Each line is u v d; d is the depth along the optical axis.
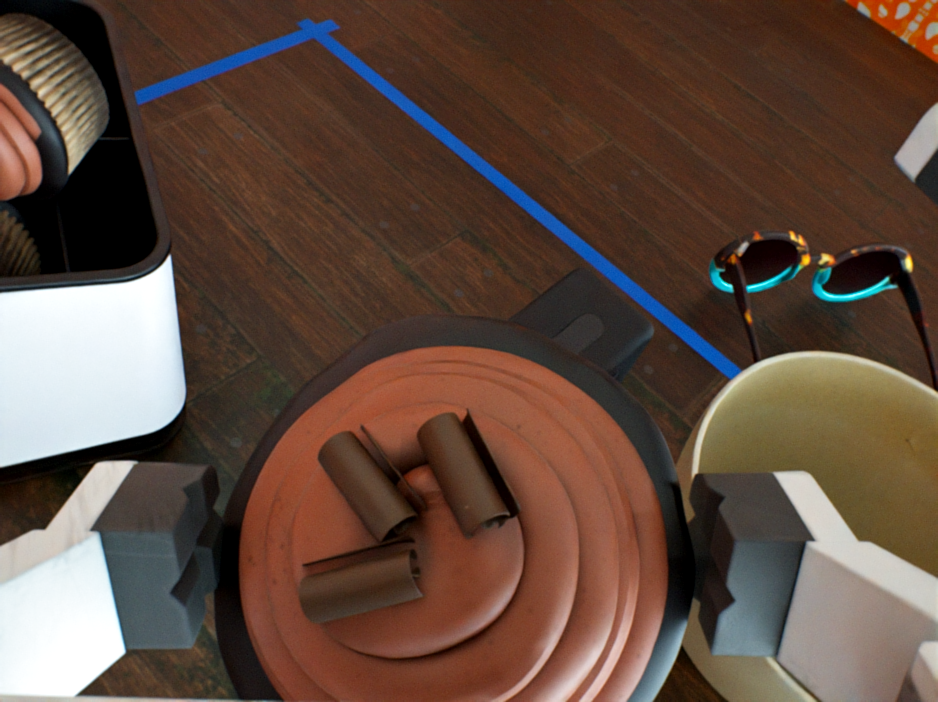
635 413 0.108
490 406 0.093
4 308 0.277
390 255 0.517
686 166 0.635
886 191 0.676
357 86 0.604
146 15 0.599
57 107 0.279
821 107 0.728
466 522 0.079
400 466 0.087
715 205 0.615
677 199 0.609
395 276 0.508
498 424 0.090
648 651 0.099
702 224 0.599
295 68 0.600
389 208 0.540
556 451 0.092
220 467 0.412
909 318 0.591
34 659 0.085
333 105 0.586
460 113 0.611
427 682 0.083
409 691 0.083
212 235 0.495
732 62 0.738
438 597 0.082
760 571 0.093
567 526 0.086
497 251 0.539
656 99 0.677
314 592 0.081
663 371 0.511
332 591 0.081
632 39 0.722
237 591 0.107
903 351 0.570
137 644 0.097
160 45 0.583
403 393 0.095
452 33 0.668
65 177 0.292
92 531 0.090
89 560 0.089
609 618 0.089
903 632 0.081
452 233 0.539
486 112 0.619
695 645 0.338
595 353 0.394
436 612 0.082
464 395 0.094
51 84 0.278
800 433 0.423
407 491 0.085
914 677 0.074
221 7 0.623
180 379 0.376
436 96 0.617
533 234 0.555
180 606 0.094
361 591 0.080
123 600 0.094
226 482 0.408
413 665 0.084
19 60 0.271
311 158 0.551
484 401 0.093
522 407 0.094
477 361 0.109
